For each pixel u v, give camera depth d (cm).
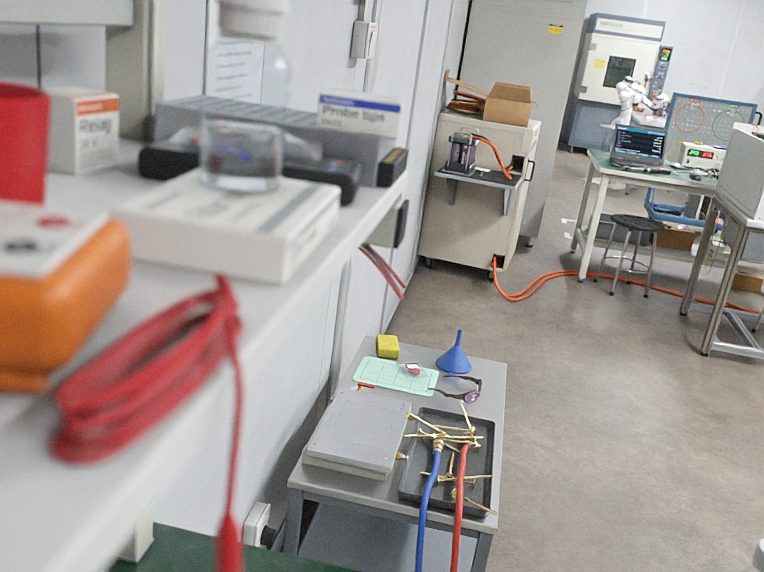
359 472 169.5
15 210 29.6
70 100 51.3
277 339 34.5
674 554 224.2
